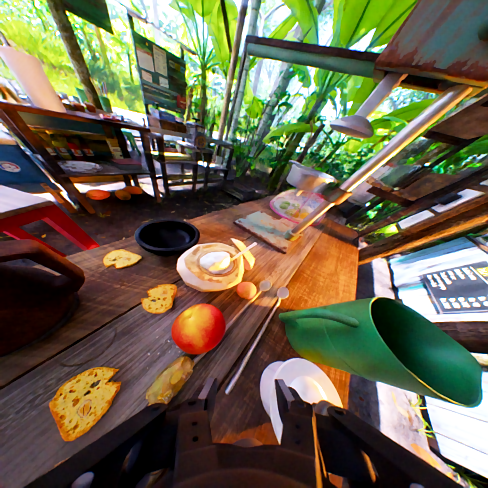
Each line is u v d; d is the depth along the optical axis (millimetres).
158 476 130
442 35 155
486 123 529
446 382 130
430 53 164
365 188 1118
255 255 390
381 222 661
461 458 641
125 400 155
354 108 2181
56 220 359
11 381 147
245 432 161
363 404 787
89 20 899
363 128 226
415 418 802
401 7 1330
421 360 156
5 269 130
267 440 161
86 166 1144
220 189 2527
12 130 952
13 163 834
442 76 170
